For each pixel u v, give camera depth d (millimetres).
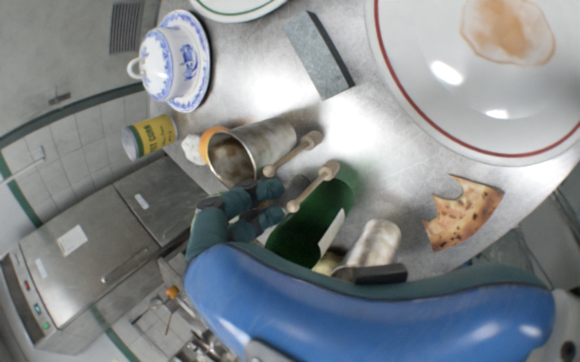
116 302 1127
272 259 63
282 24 248
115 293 1066
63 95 897
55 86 786
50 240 923
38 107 767
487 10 126
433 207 253
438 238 258
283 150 286
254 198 142
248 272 57
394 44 188
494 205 197
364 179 290
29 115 728
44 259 826
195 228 101
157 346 1315
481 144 181
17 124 666
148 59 297
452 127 193
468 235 226
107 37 942
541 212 432
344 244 359
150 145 417
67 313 729
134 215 1425
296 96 287
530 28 106
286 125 300
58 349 652
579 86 90
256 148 240
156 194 1555
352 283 54
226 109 361
